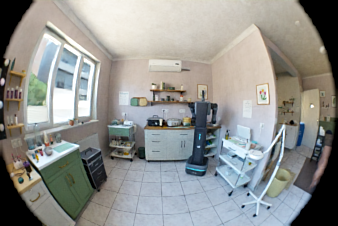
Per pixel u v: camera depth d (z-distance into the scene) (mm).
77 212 305
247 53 1118
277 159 1133
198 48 1881
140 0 684
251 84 1163
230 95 1756
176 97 2448
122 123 2198
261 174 733
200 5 736
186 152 2029
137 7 803
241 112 1430
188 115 2478
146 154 1964
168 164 1971
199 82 2482
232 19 816
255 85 1078
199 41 1611
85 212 404
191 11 878
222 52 1819
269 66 744
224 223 403
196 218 596
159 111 2427
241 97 1430
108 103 2333
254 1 308
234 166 1008
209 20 990
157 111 2424
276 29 481
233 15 731
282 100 1772
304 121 954
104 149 2020
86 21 768
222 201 778
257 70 989
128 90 2365
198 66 2473
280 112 1837
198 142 1547
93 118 1784
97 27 1005
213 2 627
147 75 2389
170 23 1178
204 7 756
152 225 518
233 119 1650
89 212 438
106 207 638
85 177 741
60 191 286
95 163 1000
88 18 727
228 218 455
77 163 687
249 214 358
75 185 522
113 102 2343
